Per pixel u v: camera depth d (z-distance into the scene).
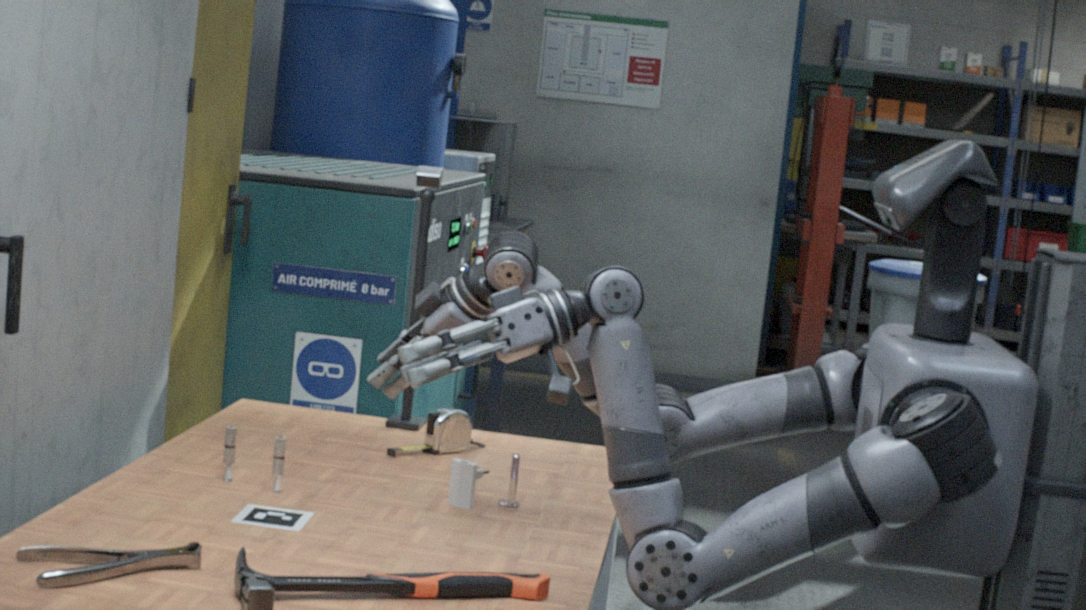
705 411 2.008
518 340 1.641
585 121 7.178
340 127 4.057
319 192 3.045
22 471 2.064
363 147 4.066
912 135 9.911
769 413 2.002
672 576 1.641
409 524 2.018
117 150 2.281
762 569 1.630
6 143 1.898
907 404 1.646
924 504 1.570
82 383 2.251
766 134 7.081
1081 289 1.720
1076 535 1.740
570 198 7.229
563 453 2.535
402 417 2.608
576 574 1.876
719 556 1.626
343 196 3.040
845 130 7.170
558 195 7.234
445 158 4.607
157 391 2.592
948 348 1.736
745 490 5.405
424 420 2.628
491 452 2.488
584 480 2.364
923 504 1.570
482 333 1.645
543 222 7.258
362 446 2.432
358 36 4.024
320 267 3.062
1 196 1.904
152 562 1.699
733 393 2.018
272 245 3.070
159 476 2.112
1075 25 10.260
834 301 9.186
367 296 3.056
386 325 3.060
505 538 2.001
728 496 5.292
